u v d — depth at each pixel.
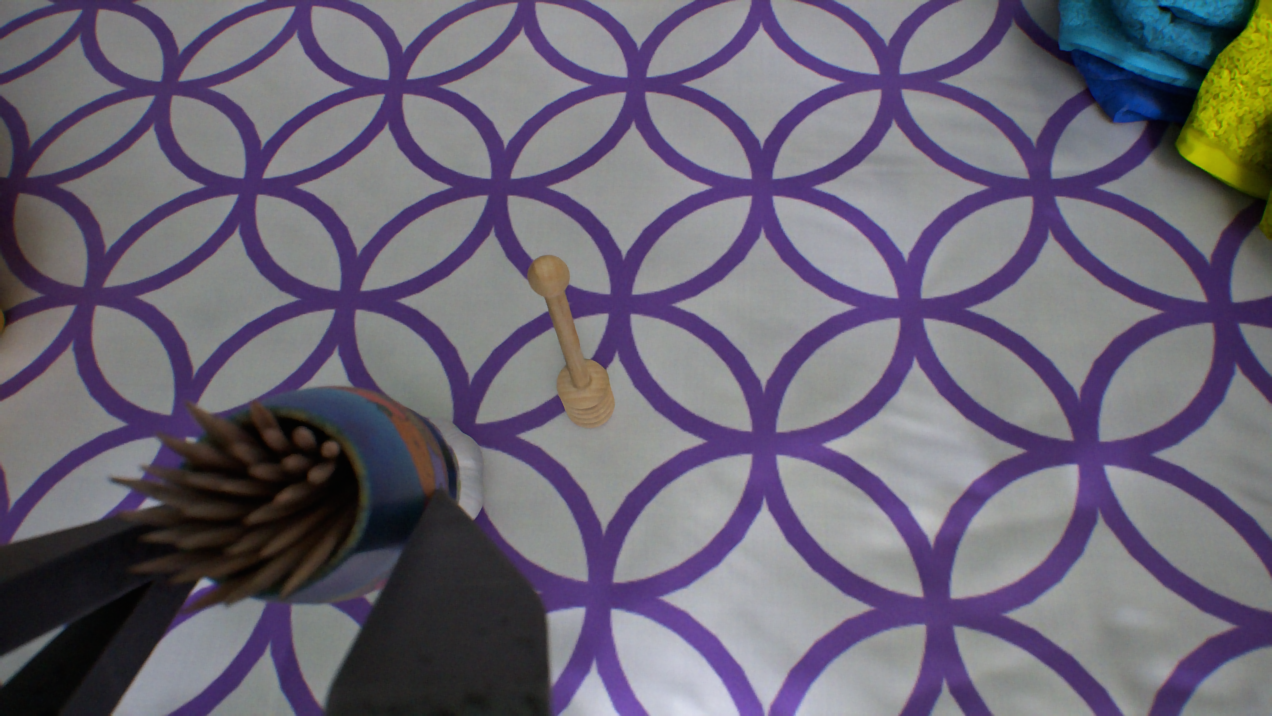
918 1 0.407
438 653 0.076
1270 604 0.283
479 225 0.372
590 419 0.320
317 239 0.375
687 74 0.399
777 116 0.384
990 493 0.305
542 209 0.373
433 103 0.403
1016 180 0.360
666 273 0.354
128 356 0.357
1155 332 0.326
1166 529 0.295
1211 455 0.305
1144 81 0.361
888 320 0.337
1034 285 0.339
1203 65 0.337
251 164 0.396
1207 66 0.337
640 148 0.383
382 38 0.424
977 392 0.322
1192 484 0.301
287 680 0.296
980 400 0.320
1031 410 0.317
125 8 0.447
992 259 0.345
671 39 0.409
